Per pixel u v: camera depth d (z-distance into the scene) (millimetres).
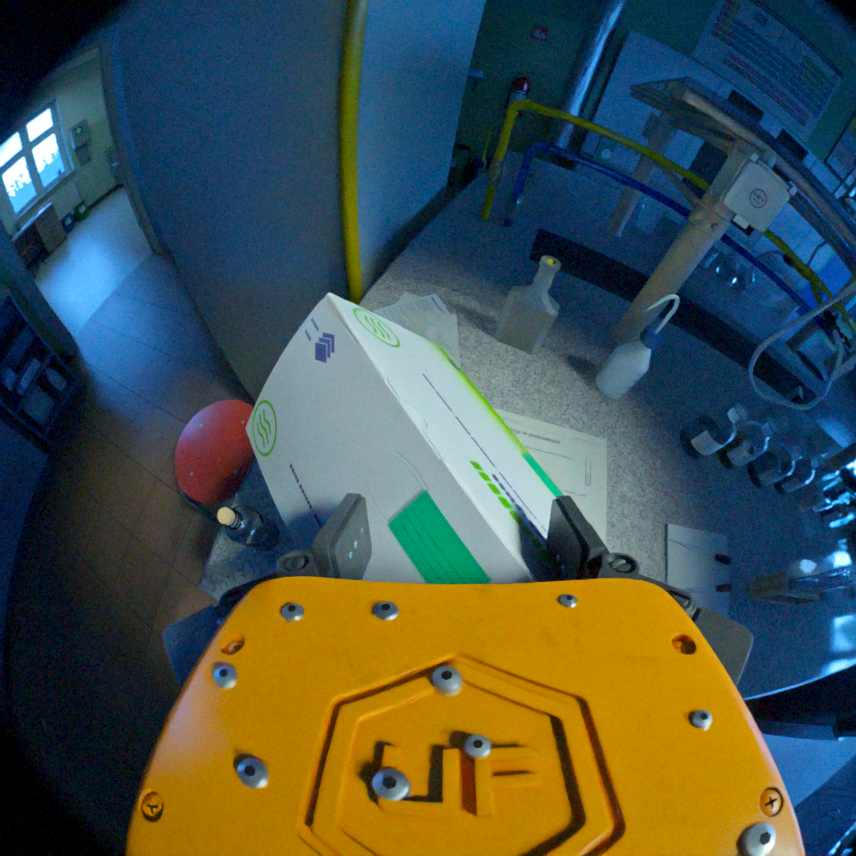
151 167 302
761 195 231
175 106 202
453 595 58
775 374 923
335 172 355
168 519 954
